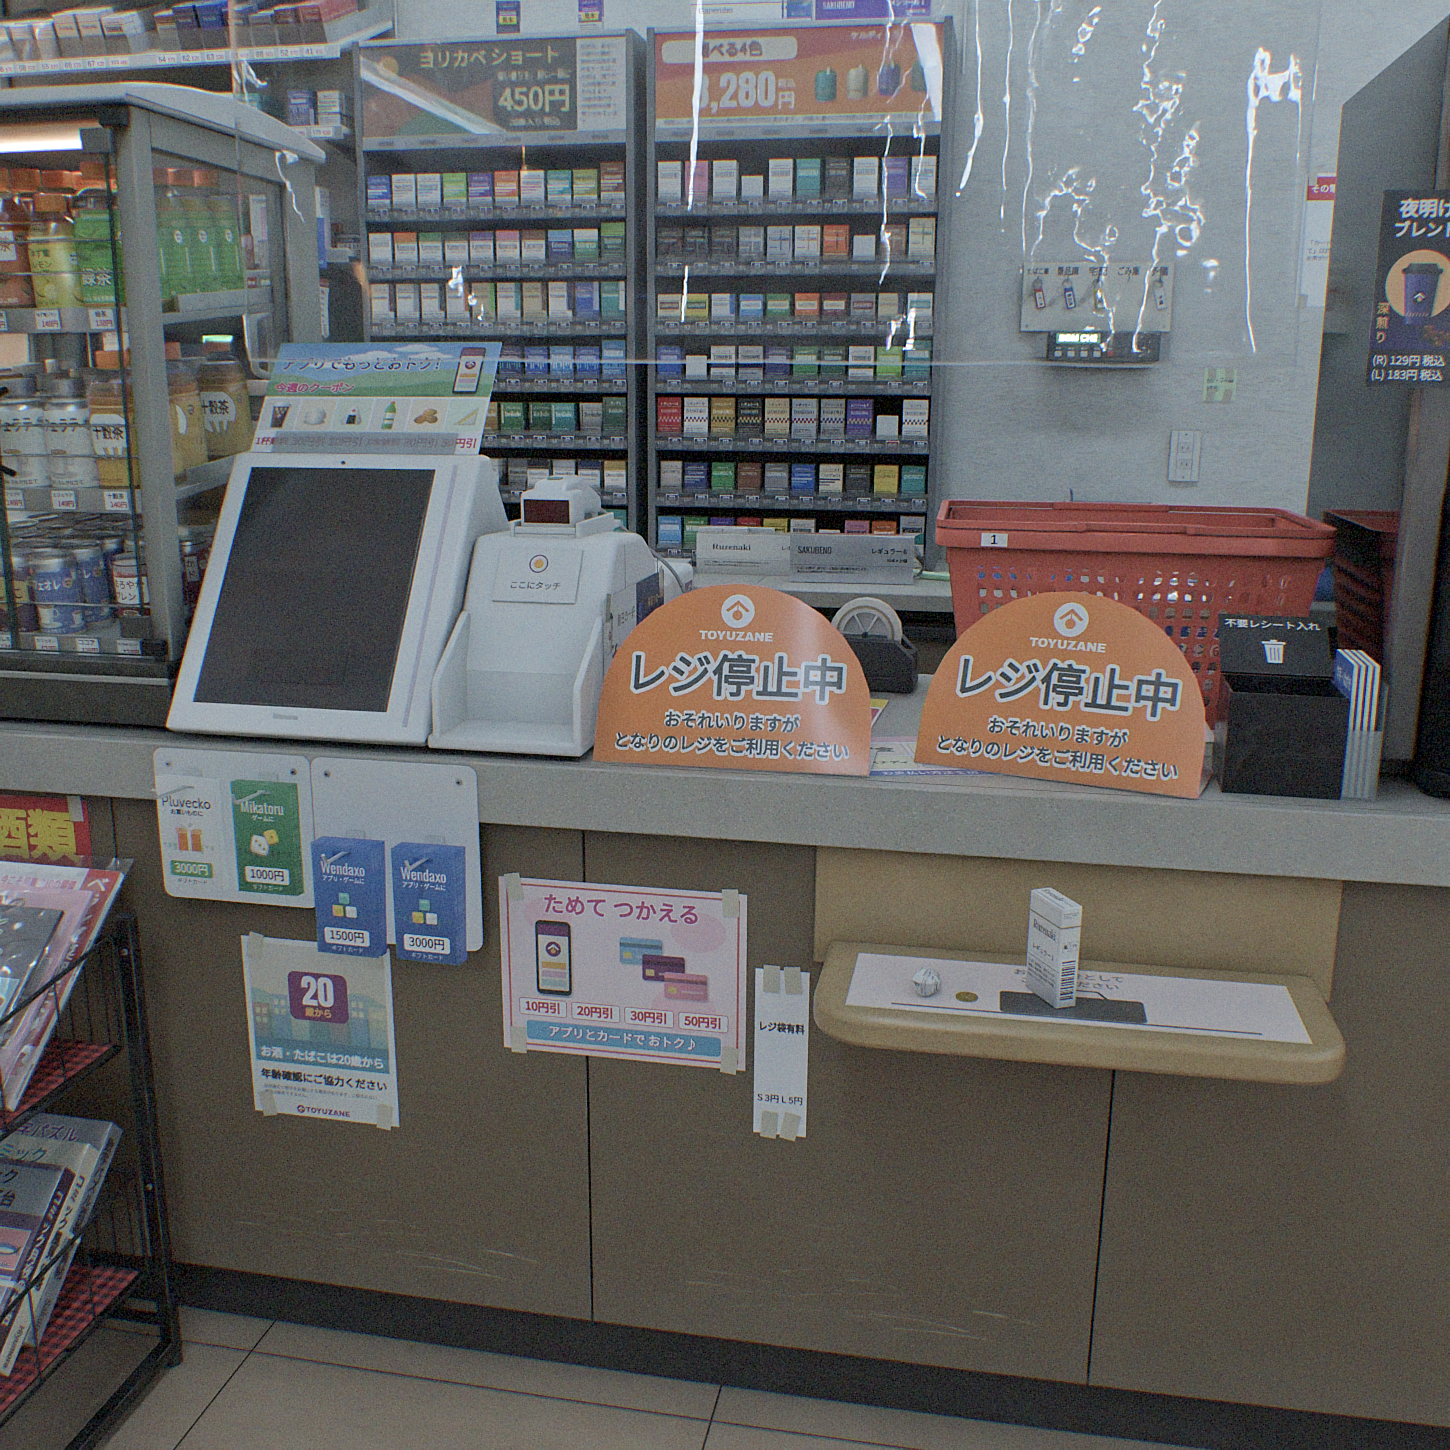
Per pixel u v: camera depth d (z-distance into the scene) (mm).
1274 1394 1552
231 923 1674
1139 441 3404
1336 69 3142
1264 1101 1479
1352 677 1391
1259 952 1439
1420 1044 1434
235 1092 1727
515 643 1609
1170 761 1425
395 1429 1647
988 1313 1597
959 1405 1671
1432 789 1425
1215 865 1406
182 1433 1633
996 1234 1573
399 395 1744
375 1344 1796
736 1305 1658
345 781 1567
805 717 1501
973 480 3500
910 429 3214
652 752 1527
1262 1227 1511
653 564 1799
